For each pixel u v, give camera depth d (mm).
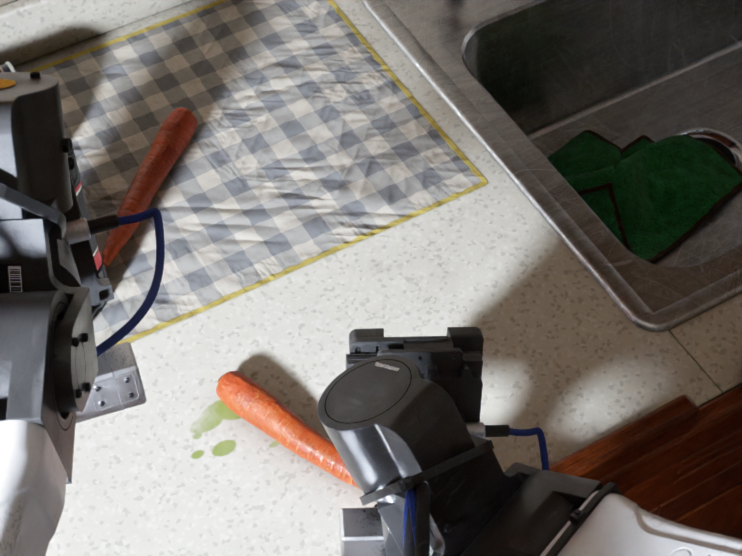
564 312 1035
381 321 1030
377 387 678
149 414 980
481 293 1046
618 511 621
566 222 1084
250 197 1105
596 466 919
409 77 1190
